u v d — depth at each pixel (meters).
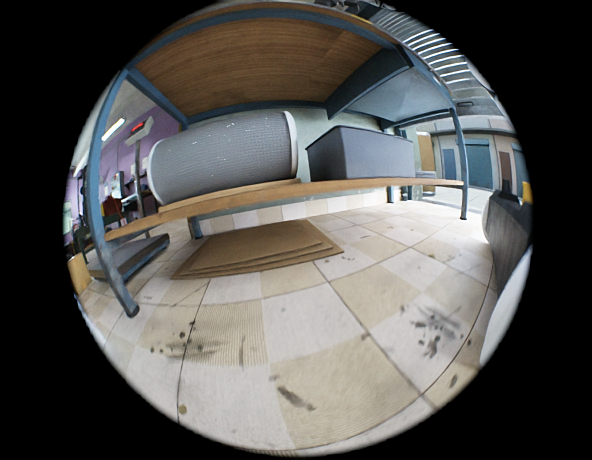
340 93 0.574
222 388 0.081
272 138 0.374
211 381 0.087
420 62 0.155
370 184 0.245
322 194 0.947
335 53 0.291
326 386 0.095
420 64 0.157
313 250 0.445
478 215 0.446
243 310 0.245
